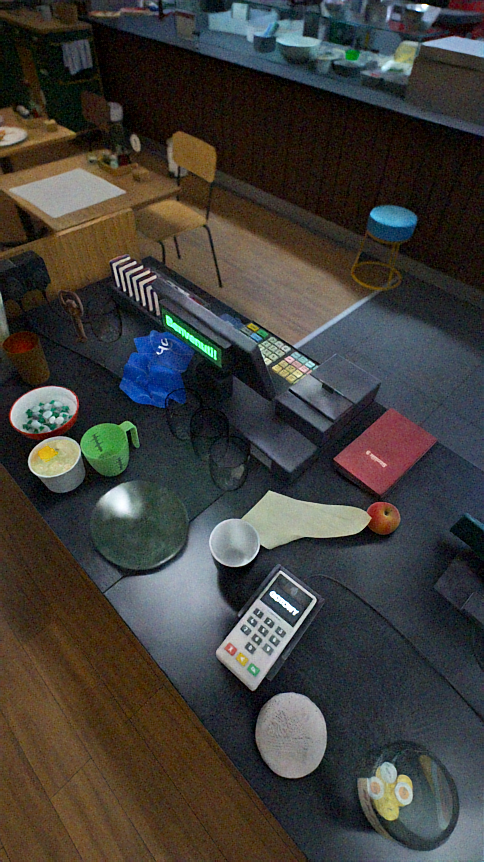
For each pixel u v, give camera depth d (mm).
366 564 799
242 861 1201
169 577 770
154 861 1195
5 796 1268
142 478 898
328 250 3326
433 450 973
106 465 847
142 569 763
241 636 671
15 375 1073
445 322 2803
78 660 1498
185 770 1321
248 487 894
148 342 1114
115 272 1221
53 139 2551
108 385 1063
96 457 913
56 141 2567
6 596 1624
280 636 672
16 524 1808
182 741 1366
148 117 4219
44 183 2159
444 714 655
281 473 884
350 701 661
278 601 705
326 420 880
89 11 4231
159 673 1483
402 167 2784
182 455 939
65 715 1398
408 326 2761
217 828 1242
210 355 796
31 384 1040
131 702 1427
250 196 3846
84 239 1233
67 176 2221
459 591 768
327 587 770
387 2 2642
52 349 1138
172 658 689
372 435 967
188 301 807
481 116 2459
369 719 647
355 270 3159
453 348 2640
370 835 567
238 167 3753
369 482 888
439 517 867
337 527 816
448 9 4103
